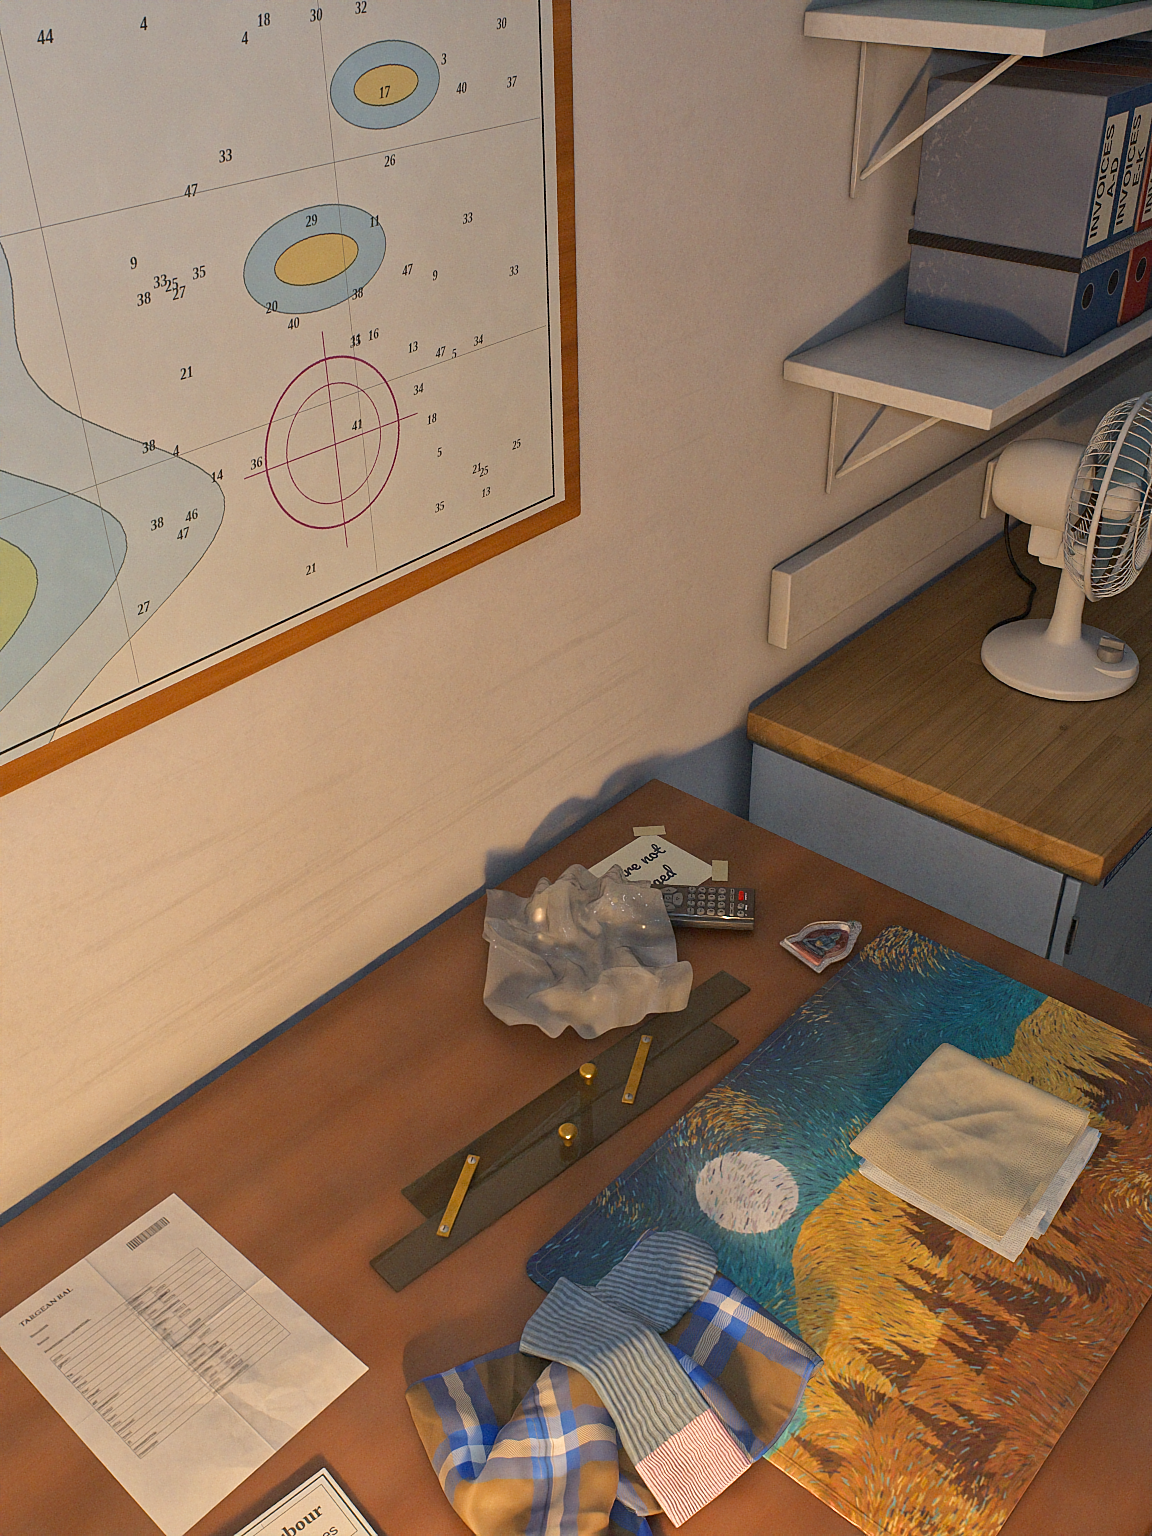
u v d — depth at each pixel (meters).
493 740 1.404
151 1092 1.219
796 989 1.333
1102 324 1.585
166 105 0.883
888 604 1.963
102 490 0.948
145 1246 1.105
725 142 1.342
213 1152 1.184
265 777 1.188
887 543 1.828
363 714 1.250
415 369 1.120
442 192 1.076
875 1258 1.081
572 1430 0.933
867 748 1.671
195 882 1.171
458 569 1.243
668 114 1.268
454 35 1.031
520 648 1.384
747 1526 0.915
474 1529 0.906
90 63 0.837
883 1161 1.144
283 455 1.052
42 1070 1.118
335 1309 1.056
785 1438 0.962
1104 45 1.692
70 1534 0.918
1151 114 1.485
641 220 1.292
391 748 1.294
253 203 0.956
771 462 1.605
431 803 1.366
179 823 1.135
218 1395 0.999
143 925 1.144
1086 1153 1.150
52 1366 1.020
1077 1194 1.126
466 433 1.189
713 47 1.281
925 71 1.556
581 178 1.214
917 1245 1.090
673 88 1.260
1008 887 1.589
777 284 1.490
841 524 1.780
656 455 1.437
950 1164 1.138
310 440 1.066
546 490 1.293
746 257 1.432
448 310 1.124
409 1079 1.248
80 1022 1.130
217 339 0.973
